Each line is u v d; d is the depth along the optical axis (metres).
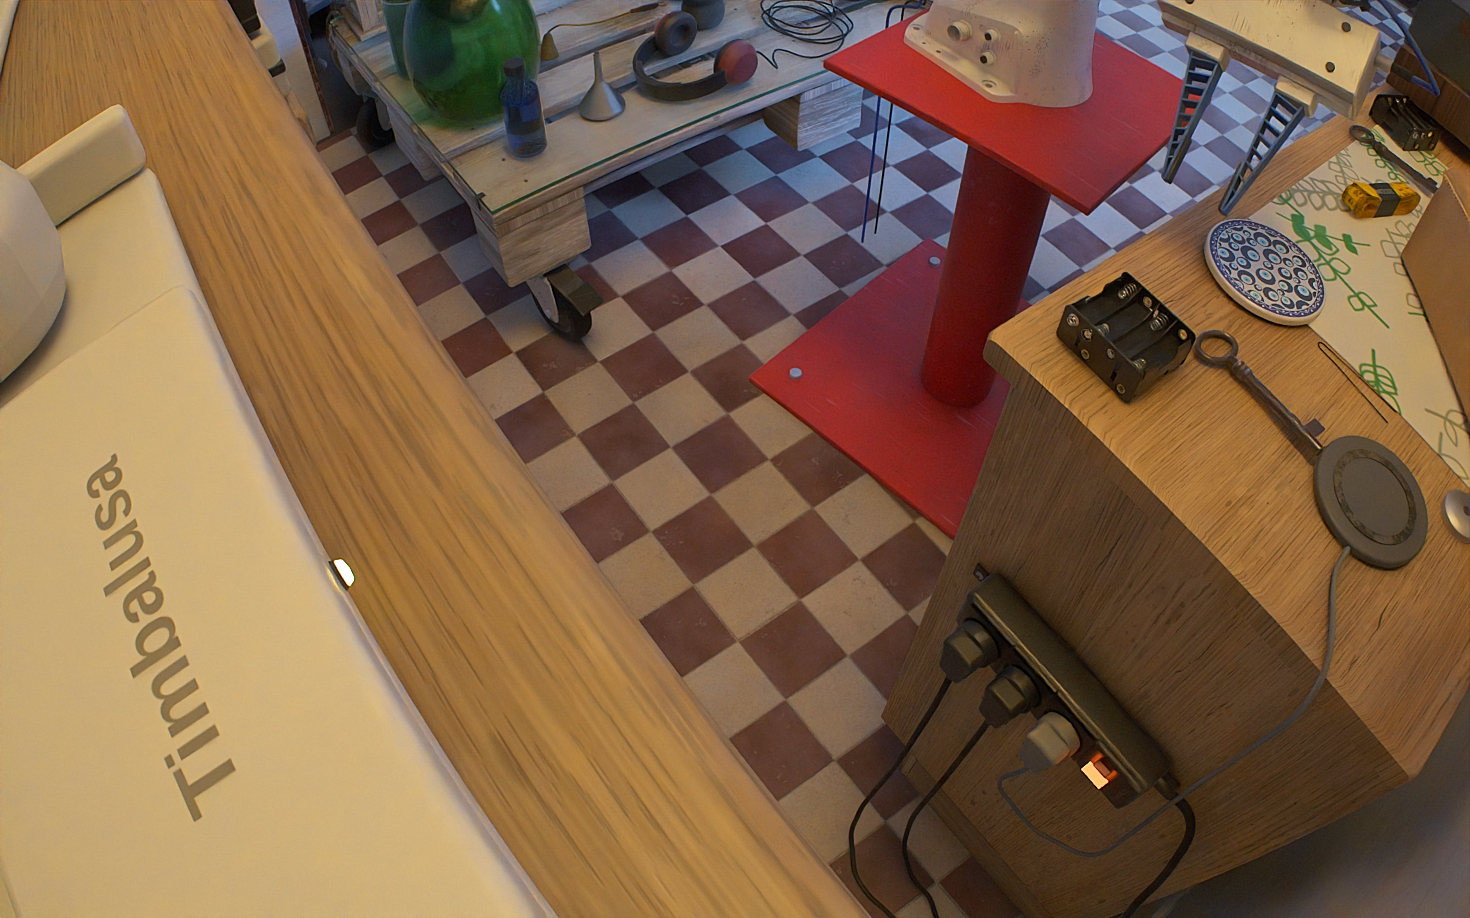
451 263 1.597
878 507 1.317
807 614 1.229
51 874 0.055
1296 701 0.452
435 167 1.474
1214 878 0.833
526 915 0.058
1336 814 0.452
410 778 0.062
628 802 0.077
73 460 0.078
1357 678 0.414
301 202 0.121
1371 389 0.522
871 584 1.252
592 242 1.616
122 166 0.113
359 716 0.065
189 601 0.070
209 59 0.149
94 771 0.061
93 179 0.110
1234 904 0.686
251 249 0.117
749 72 1.343
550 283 1.381
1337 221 0.616
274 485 0.077
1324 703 0.426
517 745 0.080
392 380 0.103
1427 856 0.400
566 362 1.466
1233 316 0.555
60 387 0.083
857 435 1.369
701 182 1.702
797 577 1.259
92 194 0.112
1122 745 0.595
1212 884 0.818
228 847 0.058
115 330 0.087
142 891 0.056
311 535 0.085
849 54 0.970
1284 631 0.435
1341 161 0.664
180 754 0.062
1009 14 0.866
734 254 1.593
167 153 0.132
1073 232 1.635
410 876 0.058
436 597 0.088
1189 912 0.794
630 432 1.391
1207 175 1.756
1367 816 0.566
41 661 0.066
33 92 0.154
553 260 1.349
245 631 0.068
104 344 0.086
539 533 0.093
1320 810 0.465
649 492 1.334
